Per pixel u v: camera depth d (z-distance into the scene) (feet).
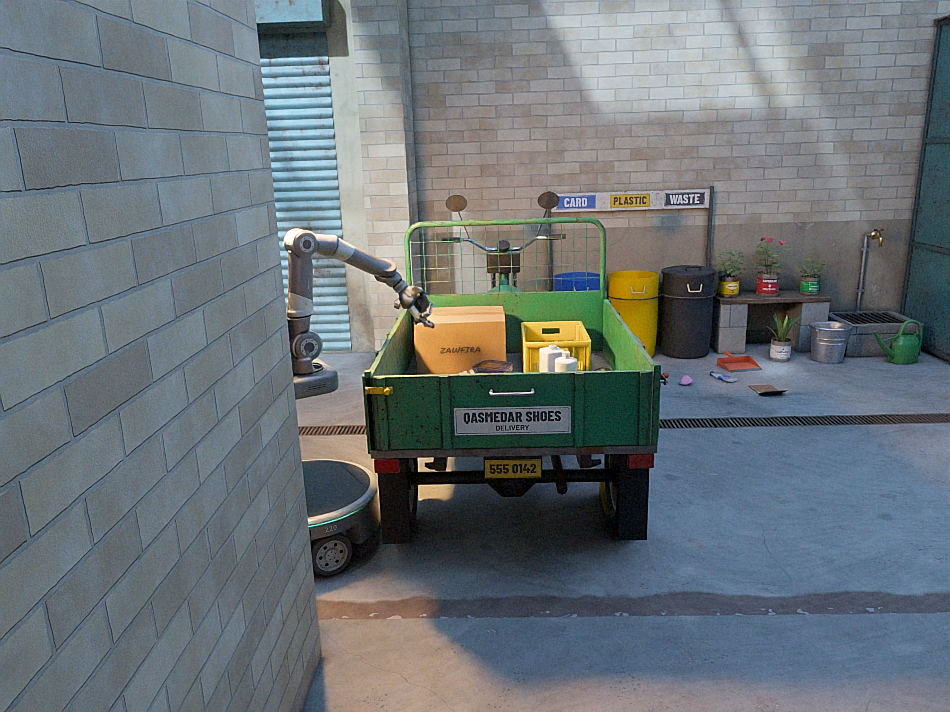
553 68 17.484
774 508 10.556
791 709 6.831
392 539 9.289
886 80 17.353
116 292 3.773
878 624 7.978
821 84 17.417
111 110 3.765
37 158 3.146
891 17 16.982
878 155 17.819
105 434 3.636
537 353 10.702
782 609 8.286
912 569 8.965
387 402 8.223
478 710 6.945
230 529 5.274
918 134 17.662
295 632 6.846
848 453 12.306
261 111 6.202
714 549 9.549
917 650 7.556
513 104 17.731
